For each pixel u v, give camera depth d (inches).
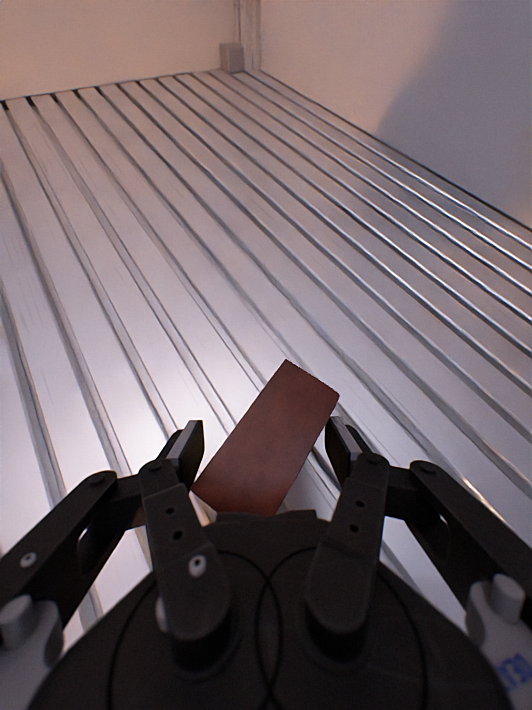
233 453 4.78
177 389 7.90
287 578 2.30
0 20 14.50
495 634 2.09
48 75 16.86
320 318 9.55
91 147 15.29
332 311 9.75
